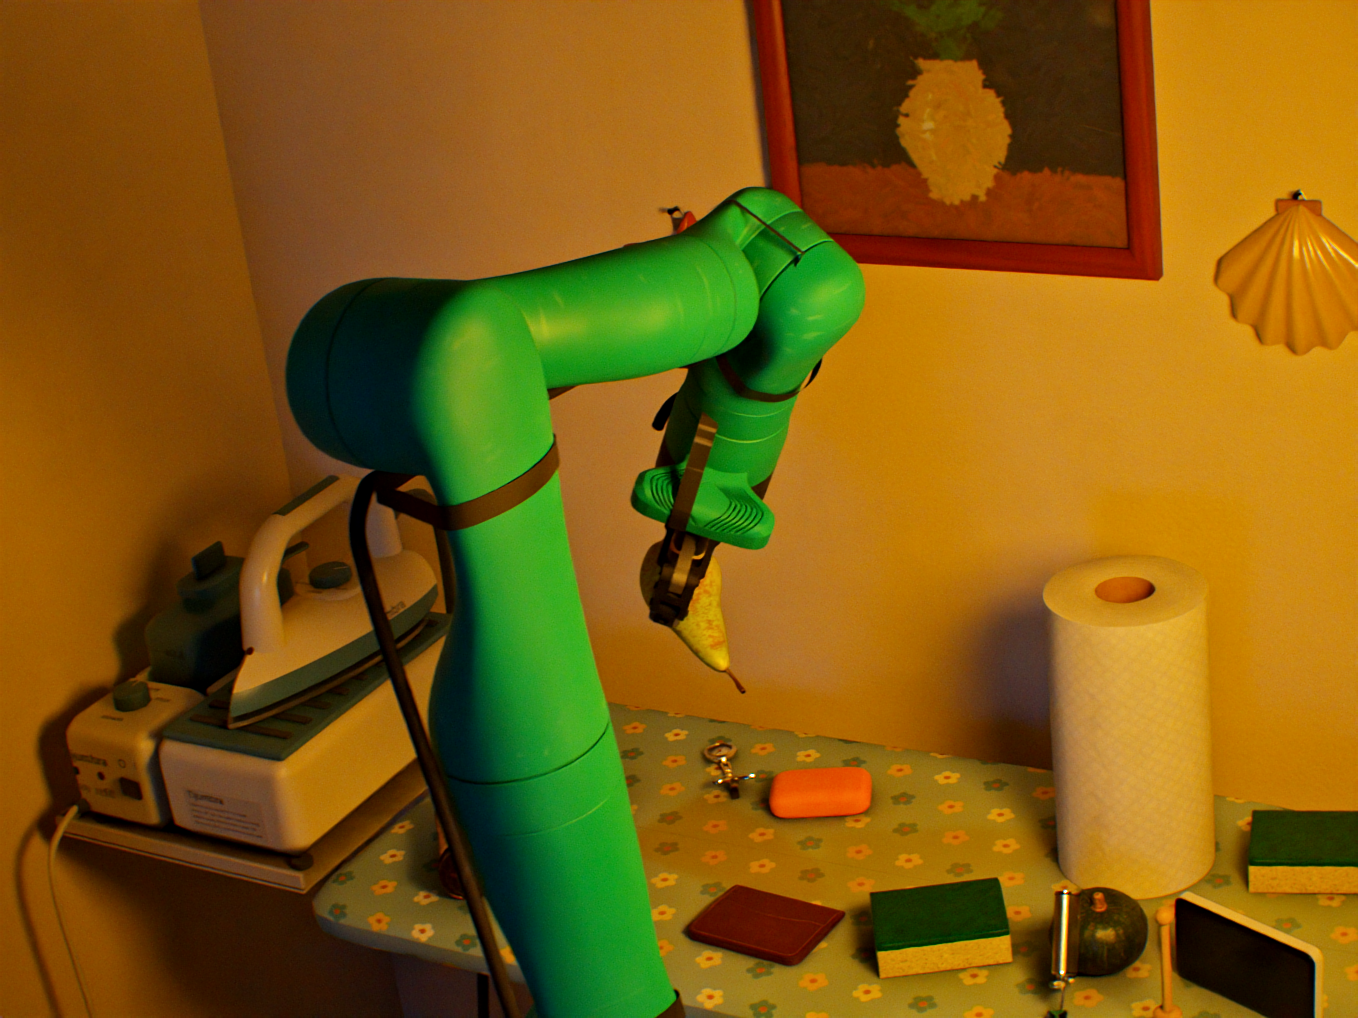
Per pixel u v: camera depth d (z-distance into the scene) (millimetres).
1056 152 1756
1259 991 1521
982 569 1957
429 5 2012
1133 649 1600
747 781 1931
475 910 1129
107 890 2153
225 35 2147
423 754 1101
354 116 2107
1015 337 1850
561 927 1129
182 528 2205
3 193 1955
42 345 2016
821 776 1871
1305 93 1642
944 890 1673
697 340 1190
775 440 1393
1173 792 1650
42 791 2065
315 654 1951
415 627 2042
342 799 1934
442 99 2047
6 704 2016
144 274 2123
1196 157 1707
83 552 2087
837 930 1703
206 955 2290
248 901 2342
